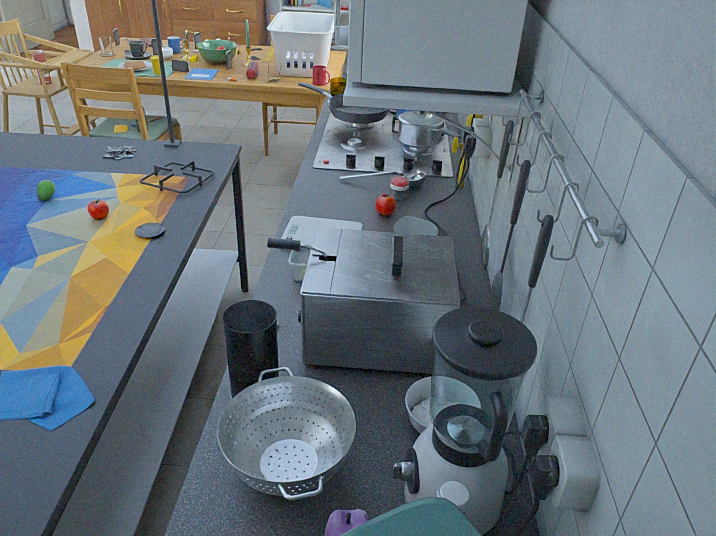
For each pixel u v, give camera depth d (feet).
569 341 3.023
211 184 7.651
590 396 2.678
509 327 2.860
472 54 4.129
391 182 6.518
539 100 3.938
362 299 3.926
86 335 5.143
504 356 2.686
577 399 2.843
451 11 3.989
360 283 4.048
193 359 7.571
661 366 2.040
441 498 2.159
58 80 13.146
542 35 4.056
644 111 2.393
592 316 2.727
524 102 3.825
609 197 2.627
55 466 4.035
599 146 2.799
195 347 7.759
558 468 2.600
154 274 5.944
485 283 5.301
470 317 2.911
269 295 5.014
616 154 2.583
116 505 5.823
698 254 1.856
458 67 4.183
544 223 2.871
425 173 6.790
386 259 4.312
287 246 4.225
